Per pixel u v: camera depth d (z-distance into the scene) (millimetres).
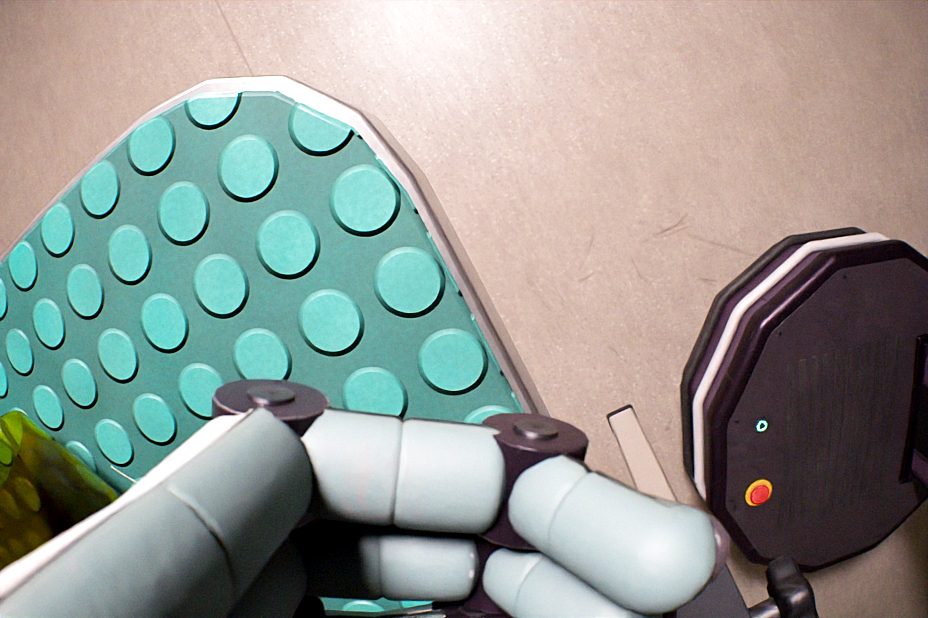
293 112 161
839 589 1150
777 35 816
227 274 176
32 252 178
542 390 1033
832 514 798
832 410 745
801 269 752
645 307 979
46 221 174
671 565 51
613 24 843
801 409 747
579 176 924
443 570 75
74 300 183
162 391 190
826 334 714
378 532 76
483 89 892
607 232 947
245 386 72
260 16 867
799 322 712
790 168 887
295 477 59
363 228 170
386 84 898
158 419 194
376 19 864
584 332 998
